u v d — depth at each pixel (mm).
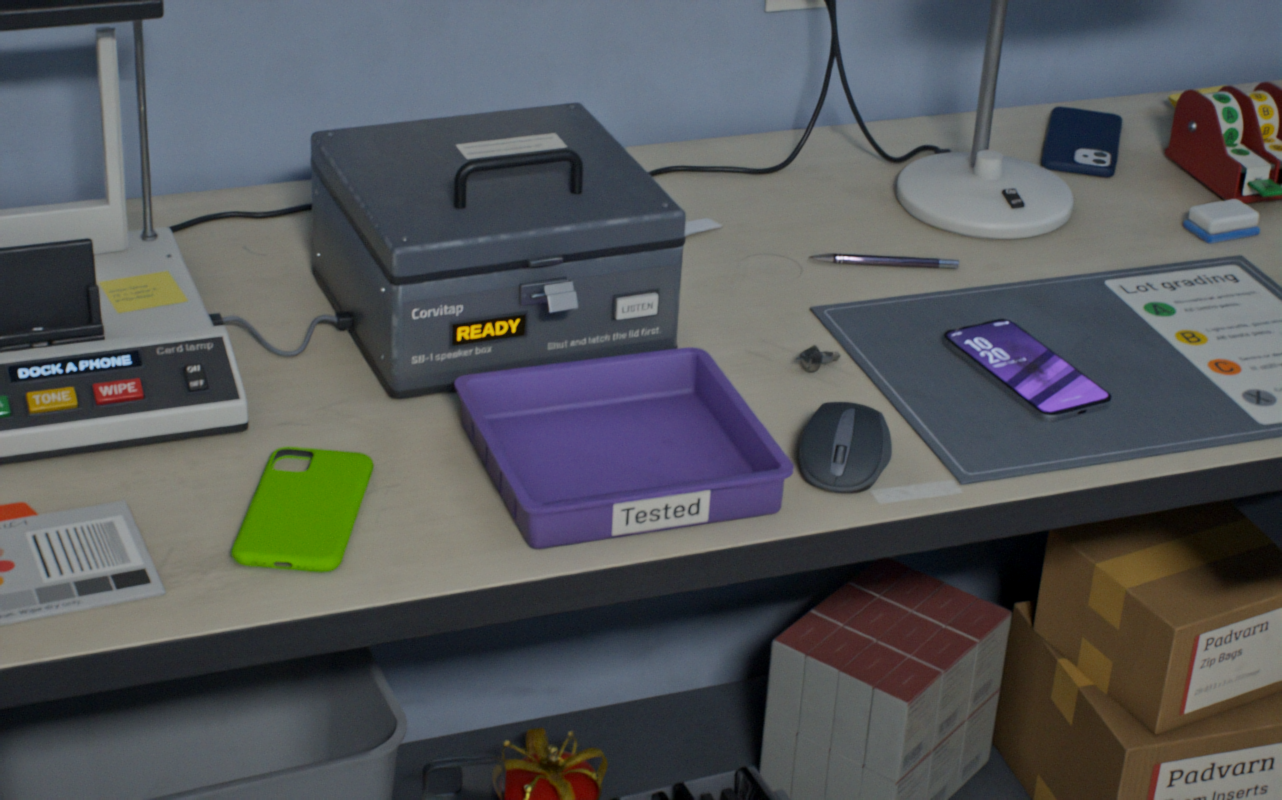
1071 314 2082
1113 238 2230
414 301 1853
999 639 2507
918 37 2442
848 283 2119
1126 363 2008
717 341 2010
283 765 2268
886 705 2376
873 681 2387
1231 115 2323
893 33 2429
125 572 1661
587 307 1919
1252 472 1888
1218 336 2060
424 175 1946
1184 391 1970
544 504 1698
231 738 2232
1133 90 2572
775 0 2355
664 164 2324
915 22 2432
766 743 2504
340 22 2208
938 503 1802
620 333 1943
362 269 1916
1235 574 2376
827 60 2416
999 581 2856
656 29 2329
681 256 1933
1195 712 2366
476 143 2007
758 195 2272
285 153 2252
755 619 2746
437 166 1963
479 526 1741
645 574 1718
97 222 2011
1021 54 2497
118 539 1697
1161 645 2312
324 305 2030
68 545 1687
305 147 2257
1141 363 2009
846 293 2101
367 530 1729
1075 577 2413
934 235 2215
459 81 2281
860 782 2440
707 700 2677
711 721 2643
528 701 2685
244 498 1758
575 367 1877
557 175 1959
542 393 1877
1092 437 1896
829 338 2026
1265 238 2248
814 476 1806
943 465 1852
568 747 2590
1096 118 2457
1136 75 2564
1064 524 1842
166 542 1702
